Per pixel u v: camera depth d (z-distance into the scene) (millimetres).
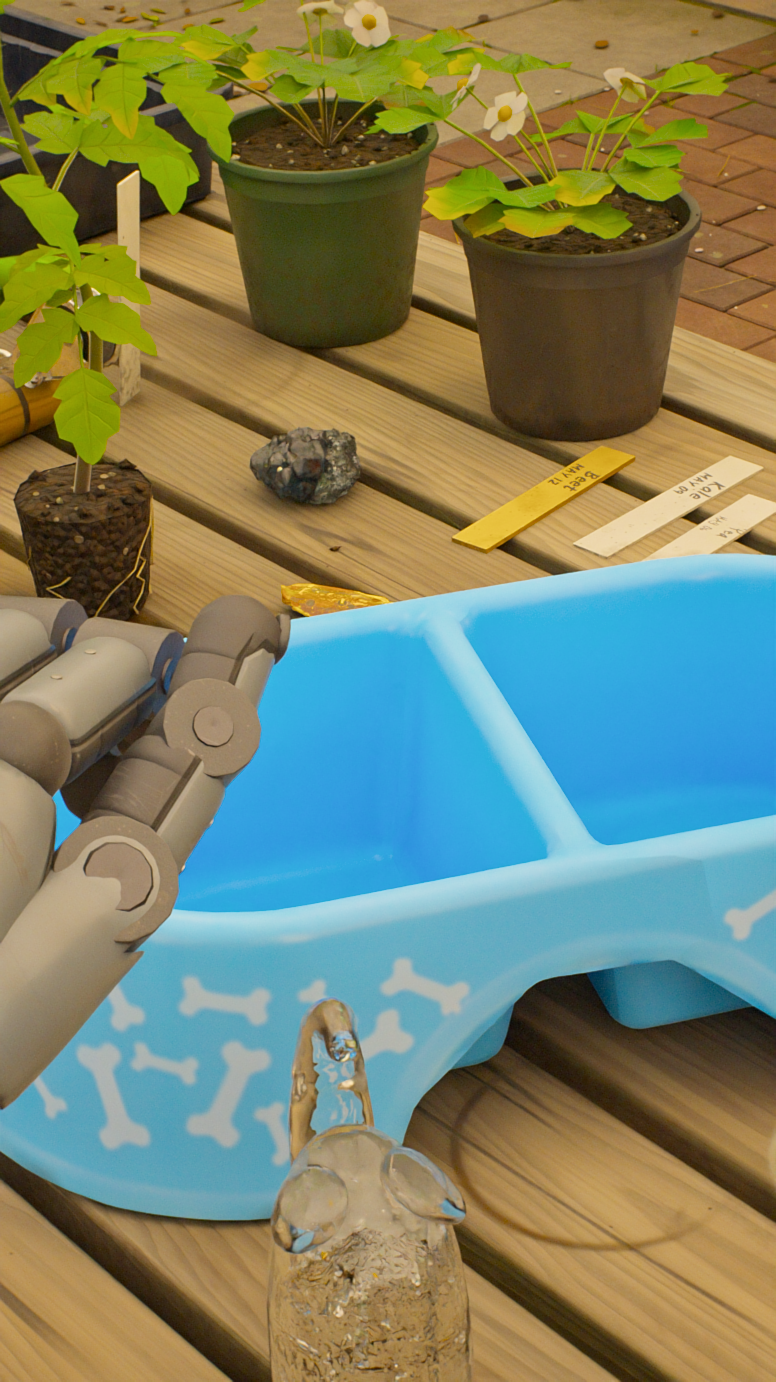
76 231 1280
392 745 797
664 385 1119
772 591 804
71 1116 678
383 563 987
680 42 4209
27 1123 689
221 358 1160
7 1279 661
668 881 673
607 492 1032
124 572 941
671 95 3972
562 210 1014
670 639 811
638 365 1057
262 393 1126
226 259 1263
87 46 845
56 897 440
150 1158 672
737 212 3534
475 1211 677
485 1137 702
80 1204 686
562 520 1013
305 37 4297
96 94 819
